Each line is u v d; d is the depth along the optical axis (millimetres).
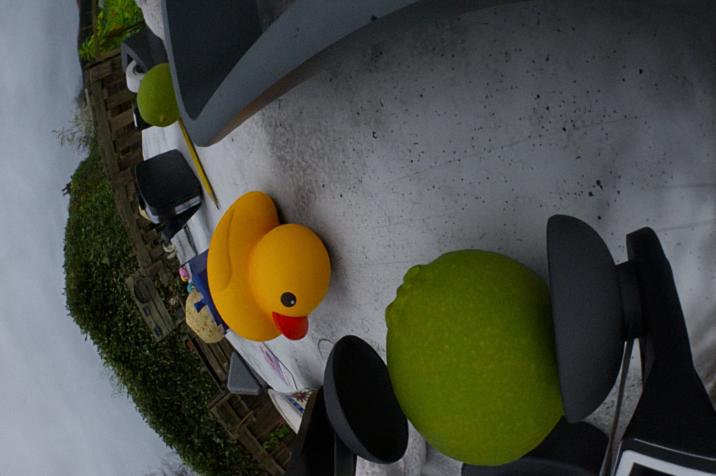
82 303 2483
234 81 57
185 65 89
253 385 1892
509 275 59
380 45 82
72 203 3933
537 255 78
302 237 134
